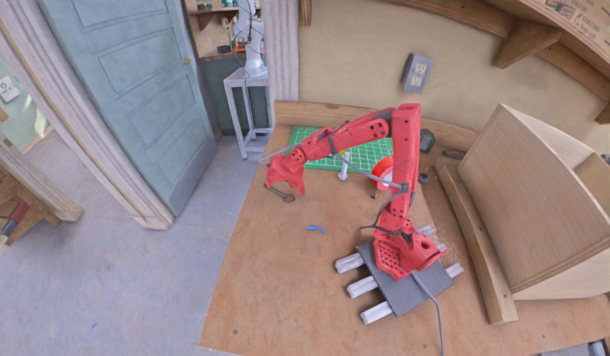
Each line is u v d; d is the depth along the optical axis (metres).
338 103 0.619
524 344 0.288
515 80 0.419
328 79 0.553
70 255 1.283
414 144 0.199
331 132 0.273
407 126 0.181
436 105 0.567
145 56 0.838
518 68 0.386
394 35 0.416
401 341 0.305
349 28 0.419
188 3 1.032
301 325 0.318
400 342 0.304
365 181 0.510
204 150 1.748
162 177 1.263
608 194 0.287
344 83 0.559
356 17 0.391
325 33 0.437
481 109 0.536
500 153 0.351
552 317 0.312
